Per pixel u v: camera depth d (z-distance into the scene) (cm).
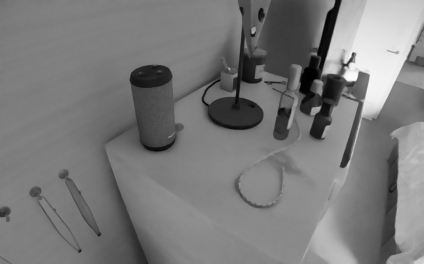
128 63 46.8
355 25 137.1
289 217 35.0
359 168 226.0
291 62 145.3
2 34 26.8
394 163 203.1
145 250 75.5
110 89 45.7
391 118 310.4
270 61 113.3
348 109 63.1
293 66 42.0
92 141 46.7
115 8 39.1
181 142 49.2
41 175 39.3
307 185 40.3
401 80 440.3
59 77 35.9
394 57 247.7
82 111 42.2
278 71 129.6
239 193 38.9
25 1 27.4
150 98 39.0
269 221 34.5
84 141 45.0
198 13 57.8
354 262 148.2
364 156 241.3
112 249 65.8
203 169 43.2
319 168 43.8
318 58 61.7
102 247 61.5
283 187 39.2
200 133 51.9
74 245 52.2
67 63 36.1
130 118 53.5
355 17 118.8
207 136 51.1
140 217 57.6
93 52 39.3
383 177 215.5
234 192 39.0
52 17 31.2
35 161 37.5
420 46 538.4
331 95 61.9
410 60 568.2
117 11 39.7
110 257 66.4
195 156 45.9
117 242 66.7
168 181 40.5
